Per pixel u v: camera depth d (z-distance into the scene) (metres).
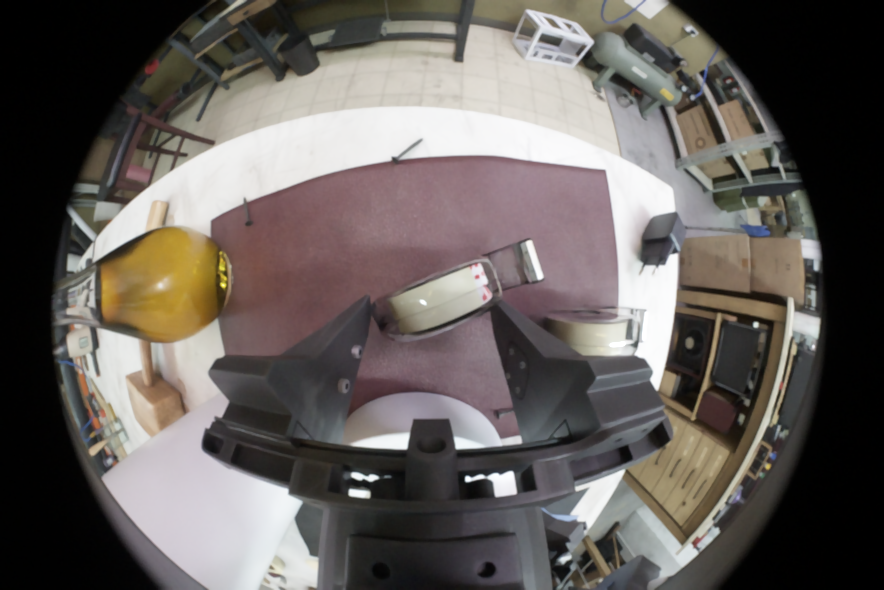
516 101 0.872
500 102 0.872
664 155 0.930
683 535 0.394
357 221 0.158
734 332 0.533
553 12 0.458
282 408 0.056
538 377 0.080
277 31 0.461
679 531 0.442
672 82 0.421
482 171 0.155
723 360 0.595
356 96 0.827
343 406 0.095
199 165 0.132
